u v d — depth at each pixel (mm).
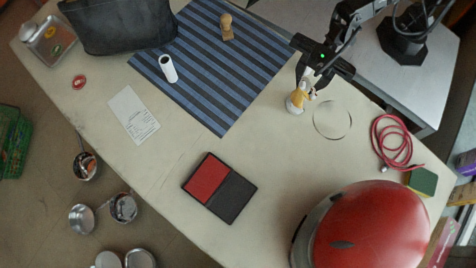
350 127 742
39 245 1432
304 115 748
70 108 746
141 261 1443
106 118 739
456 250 668
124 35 703
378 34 901
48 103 1686
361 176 707
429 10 693
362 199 492
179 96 755
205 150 720
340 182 702
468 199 669
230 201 685
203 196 676
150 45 759
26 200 1505
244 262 648
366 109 756
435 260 643
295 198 691
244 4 928
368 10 508
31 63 789
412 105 841
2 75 1751
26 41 801
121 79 770
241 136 731
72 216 1444
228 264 646
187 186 681
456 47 916
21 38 786
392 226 436
